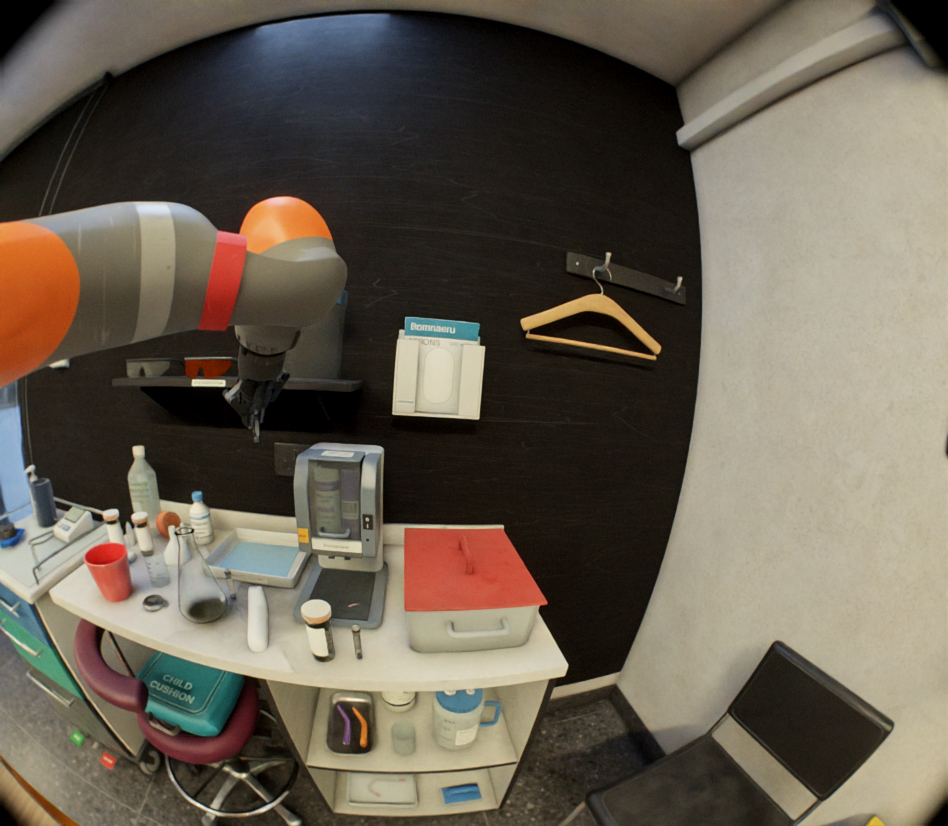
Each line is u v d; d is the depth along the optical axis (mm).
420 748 591
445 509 904
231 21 389
